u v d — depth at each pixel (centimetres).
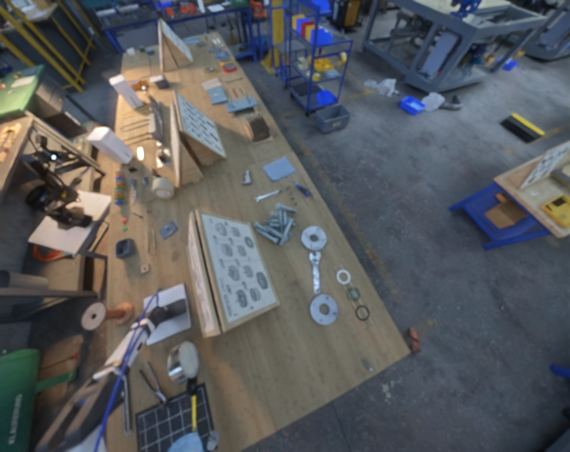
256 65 332.2
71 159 86.7
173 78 167.1
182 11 260.4
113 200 104.7
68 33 334.8
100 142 98.7
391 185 201.9
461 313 143.1
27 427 97.9
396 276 158.0
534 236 130.1
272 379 66.6
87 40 380.0
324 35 171.7
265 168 110.8
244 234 85.7
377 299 78.5
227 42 385.8
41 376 128.0
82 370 129.9
